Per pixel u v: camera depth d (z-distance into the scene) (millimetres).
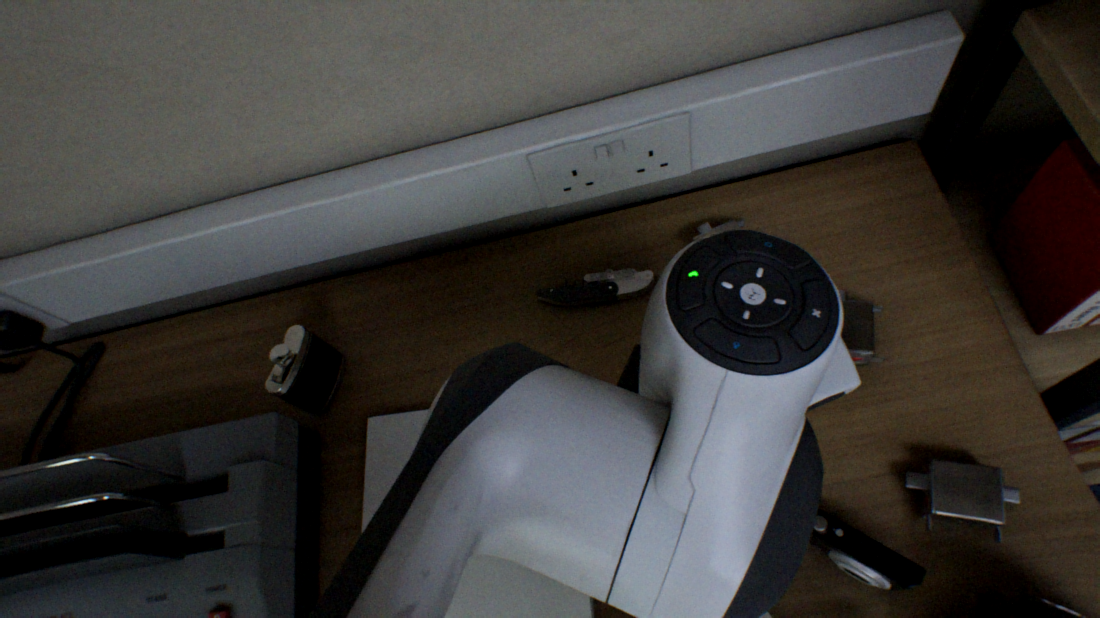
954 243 623
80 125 533
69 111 519
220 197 637
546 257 716
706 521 264
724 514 263
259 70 509
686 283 270
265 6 461
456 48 516
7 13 443
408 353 705
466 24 498
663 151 601
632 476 276
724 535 263
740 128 594
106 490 611
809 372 254
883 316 610
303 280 794
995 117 689
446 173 593
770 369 252
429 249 770
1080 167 540
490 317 701
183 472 602
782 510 273
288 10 466
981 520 502
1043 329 634
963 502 509
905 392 579
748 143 615
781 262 273
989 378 568
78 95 506
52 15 446
